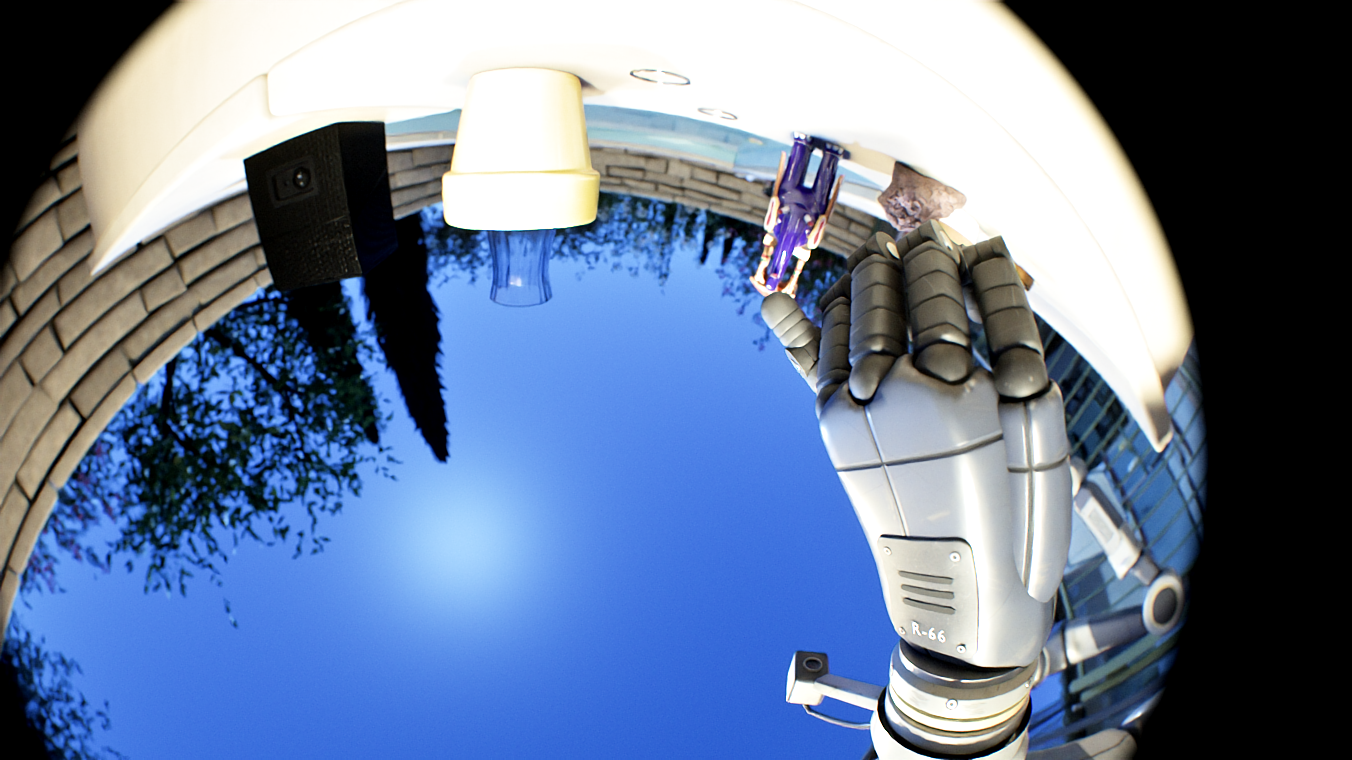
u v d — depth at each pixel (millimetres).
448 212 170
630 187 2579
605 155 2396
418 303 5404
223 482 1927
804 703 150
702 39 62
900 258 67
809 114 101
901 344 68
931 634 65
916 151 73
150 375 577
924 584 67
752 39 56
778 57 59
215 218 624
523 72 109
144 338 518
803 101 86
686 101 158
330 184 202
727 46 62
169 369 1910
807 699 148
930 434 56
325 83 76
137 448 1555
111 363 403
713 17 53
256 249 877
